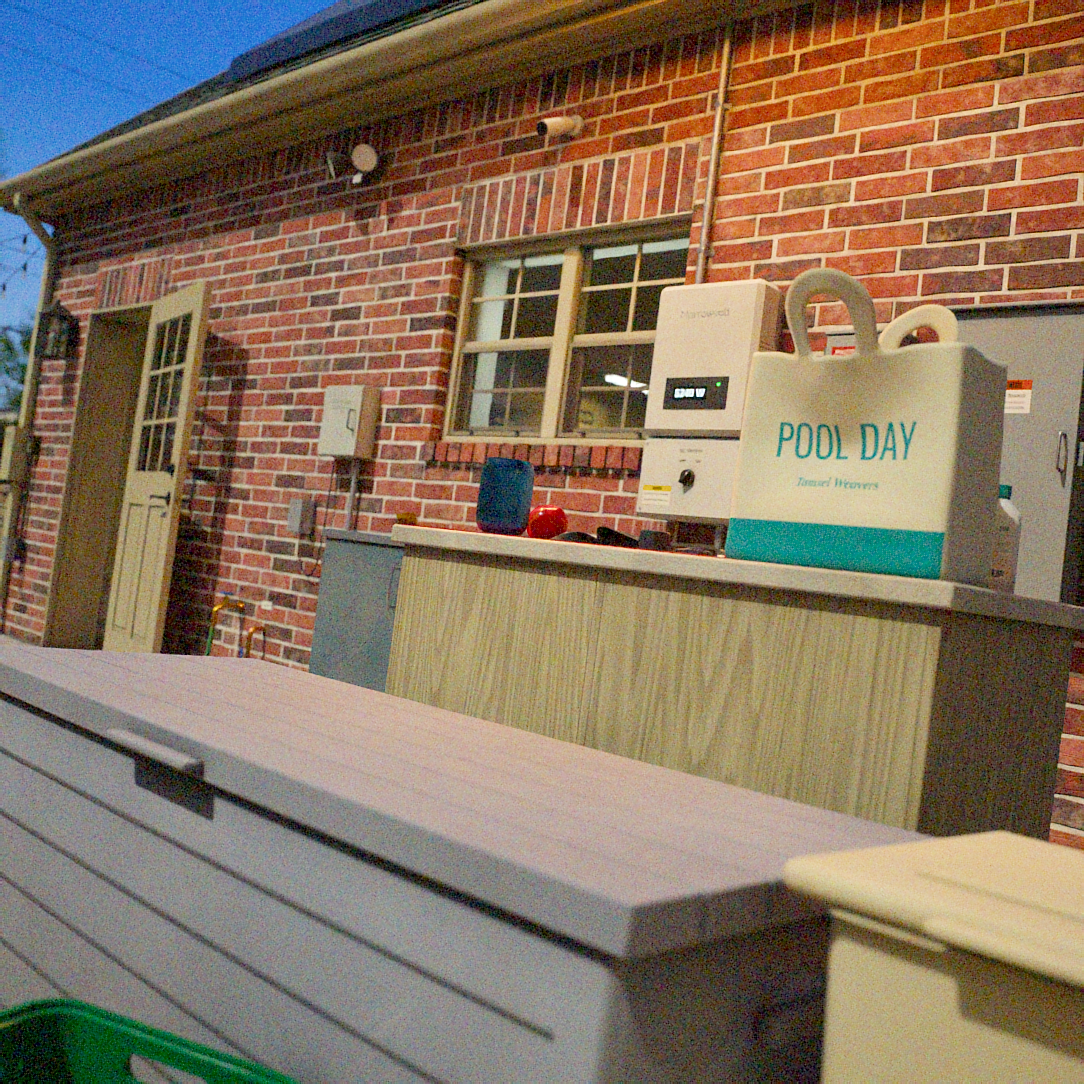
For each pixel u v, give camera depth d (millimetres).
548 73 4561
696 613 1807
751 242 3794
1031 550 2922
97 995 1525
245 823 1333
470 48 4516
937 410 1585
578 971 975
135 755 1525
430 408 4801
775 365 1781
